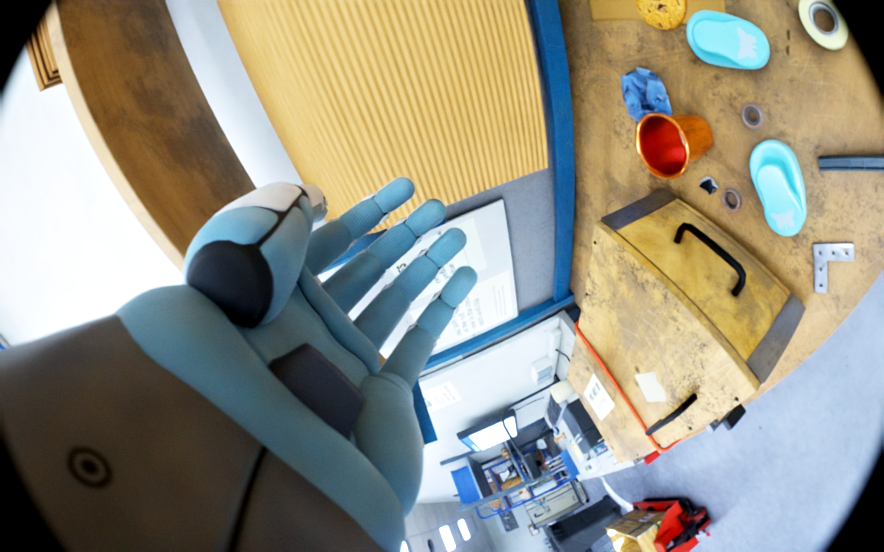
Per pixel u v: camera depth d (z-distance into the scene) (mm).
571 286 855
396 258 147
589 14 293
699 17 134
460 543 4650
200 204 223
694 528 968
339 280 115
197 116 234
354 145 224
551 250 757
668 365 263
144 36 113
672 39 198
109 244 319
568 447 1462
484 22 182
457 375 965
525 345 988
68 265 266
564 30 366
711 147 235
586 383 547
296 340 58
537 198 628
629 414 388
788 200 133
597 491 3928
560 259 727
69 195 209
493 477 2515
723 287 209
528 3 338
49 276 232
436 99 220
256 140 367
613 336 381
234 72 283
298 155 233
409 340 118
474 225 591
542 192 621
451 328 788
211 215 240
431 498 3983
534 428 2211
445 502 5538
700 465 1202
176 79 186
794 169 119
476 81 218
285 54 158
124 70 99
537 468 947
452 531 4718
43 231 183
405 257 587
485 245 636
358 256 135
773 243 185
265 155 388
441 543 3833
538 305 867
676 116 225
